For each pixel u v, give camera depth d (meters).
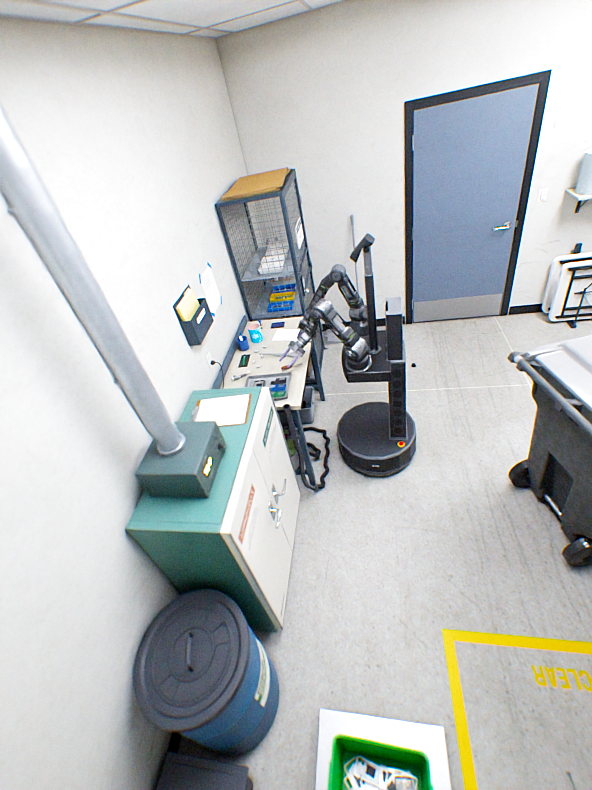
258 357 2.809
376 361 2.369
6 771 1.080
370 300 2.217
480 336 3.910
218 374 2.620
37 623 1.201
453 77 2.935
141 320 1.829
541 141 3.107
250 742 1.772
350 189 3.544
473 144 3.177
